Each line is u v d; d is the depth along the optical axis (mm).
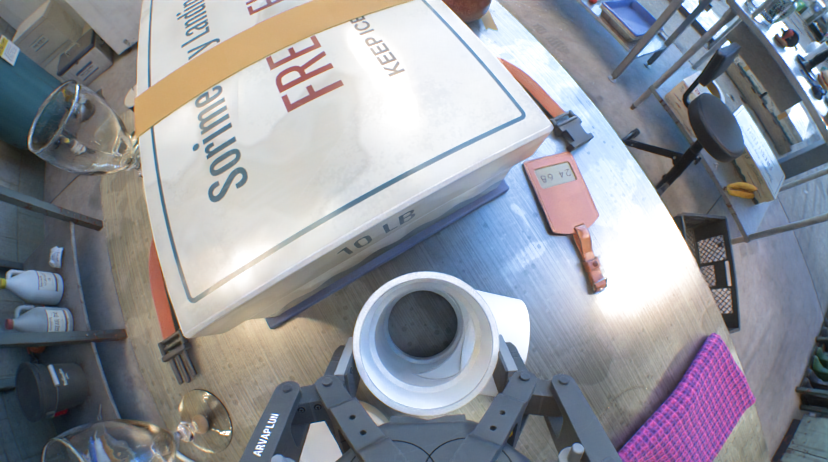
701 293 331
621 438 270
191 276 129
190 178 142
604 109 1515
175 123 148
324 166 155
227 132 152
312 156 156
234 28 174
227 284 132
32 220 784
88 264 903
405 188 158
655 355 300
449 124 172
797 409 1218
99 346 823
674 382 294
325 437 224
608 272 318
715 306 330
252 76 164
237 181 146
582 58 1607
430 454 85
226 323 143
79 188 975
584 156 354
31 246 745
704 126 879
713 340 296
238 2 182
